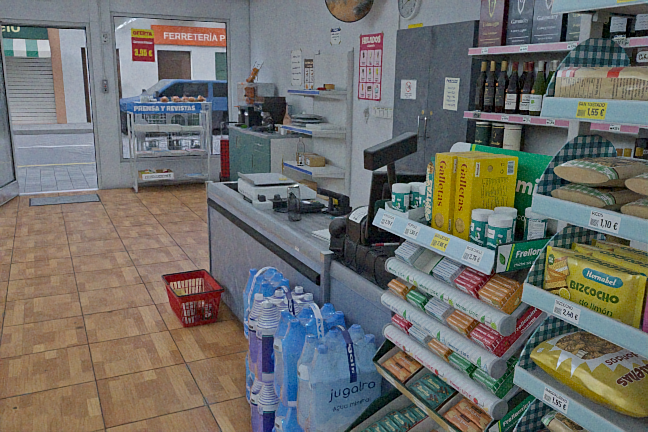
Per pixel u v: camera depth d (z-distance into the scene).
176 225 5.929
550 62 3.149
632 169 1.011
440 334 1.482
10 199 7.000
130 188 7.880
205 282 3.815
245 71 8.278
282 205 3.107
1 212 6.386
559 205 1.055
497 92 3.379
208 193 3.798
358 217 2.157
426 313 1.575
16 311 3.701
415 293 1.618
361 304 2.072
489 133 3.554
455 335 1.448
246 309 2.563
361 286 2.056
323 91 5.535
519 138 3.340
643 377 1.031
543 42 3.046
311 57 6.447
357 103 5.612
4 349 3.184
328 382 1.818
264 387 2.276
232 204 3.319
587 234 1.198
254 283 2.555
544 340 1.212
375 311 1.984
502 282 1.357
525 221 1.364
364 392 1.905
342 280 2.182
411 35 4.213
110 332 3.416
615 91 0.944
